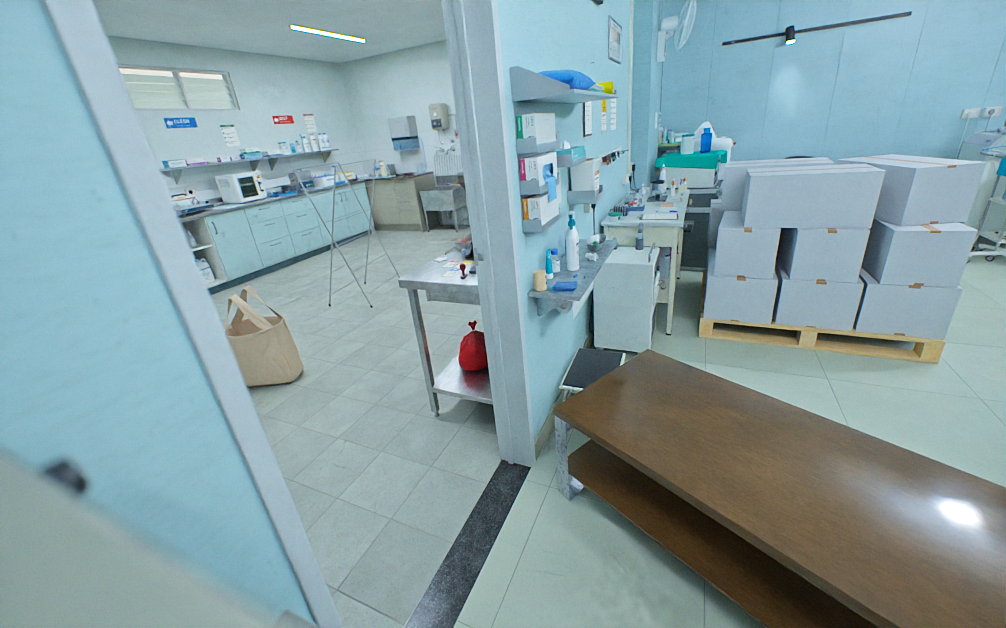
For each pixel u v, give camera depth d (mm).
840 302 2355
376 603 1379
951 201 2118
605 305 2480
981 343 2391
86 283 442
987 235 3489
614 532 1530
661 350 2664
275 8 3867
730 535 1307
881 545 961
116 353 471
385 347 3084
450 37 1266
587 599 1326
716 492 1136
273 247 5272
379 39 5460
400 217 6712
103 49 434
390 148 6965
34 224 404
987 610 823
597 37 2327
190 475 553
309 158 6353
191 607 117
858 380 2194
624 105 3261
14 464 185
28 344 407
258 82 5545
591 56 2242
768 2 4307
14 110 387
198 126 4930
